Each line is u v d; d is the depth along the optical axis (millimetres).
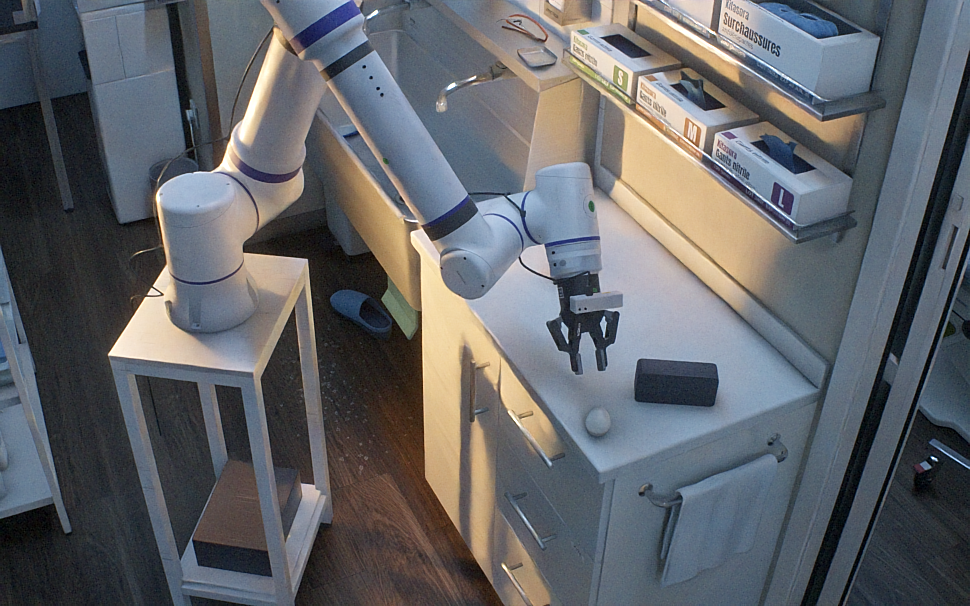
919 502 2966
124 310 3654
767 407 1963
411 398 3314
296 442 3147
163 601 2660
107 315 3629
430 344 2565
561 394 1987
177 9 3730
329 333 3570
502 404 2228
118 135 3866
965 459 2899
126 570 2737
